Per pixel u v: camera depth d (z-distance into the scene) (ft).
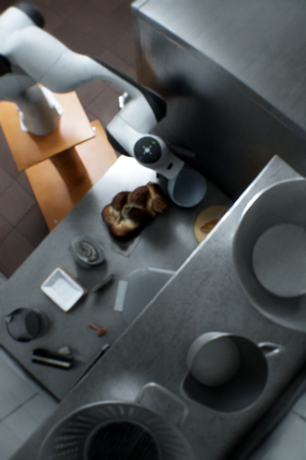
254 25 2.437
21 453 1.987
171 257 4.034
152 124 3.225
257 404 2.063
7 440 2.515
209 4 2.467
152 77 3.173
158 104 3.123
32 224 7.090
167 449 1.917
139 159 3.095
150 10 2.449
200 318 2.157
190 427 2.035
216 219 3.890
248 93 2.403
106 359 2.106
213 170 3.915
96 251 3.851
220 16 2.446
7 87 3.802
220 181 4.021
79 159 6.464
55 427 1.693
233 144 3.140
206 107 2.955
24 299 3.929
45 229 7.074
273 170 2.333
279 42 2.412
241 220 1.914
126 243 4.058
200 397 1.724
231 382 2.045
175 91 3.097
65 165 6.136
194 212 4.130
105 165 7.278
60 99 5.064
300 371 2.100
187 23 2.429
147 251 4.044
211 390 1.987
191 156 3.896
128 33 7.934
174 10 2.451
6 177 7.268
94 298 3.942
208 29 2.422
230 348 2.123
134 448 1.968
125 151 3.225
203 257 2.225
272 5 2.478
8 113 5.020
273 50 2.398
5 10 8.079
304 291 2.184
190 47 2.426
